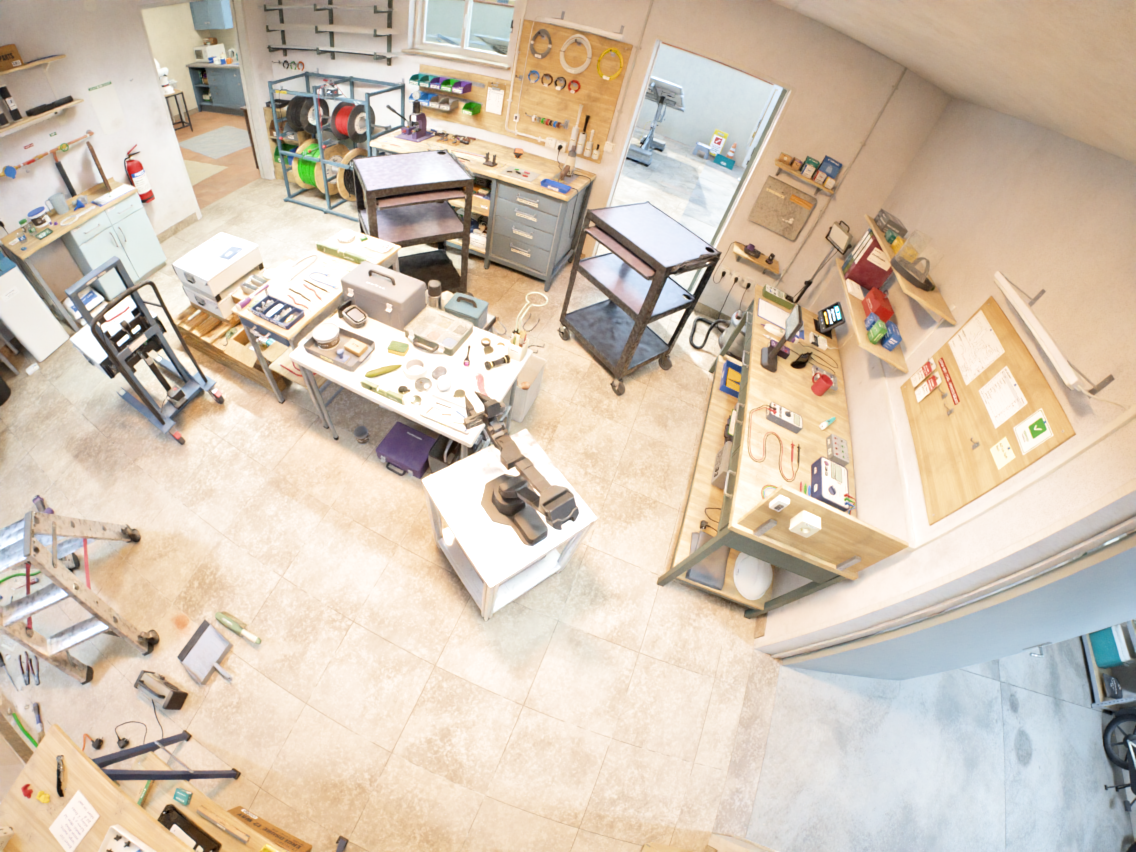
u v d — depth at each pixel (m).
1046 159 1.033
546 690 1.790
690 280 4.150
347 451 2.270
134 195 2.189
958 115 1.698
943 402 1.426
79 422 1.841
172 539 1.699
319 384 2.120
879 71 1.890
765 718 1.868
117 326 1.682
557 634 1.961
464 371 1.869
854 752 1.794
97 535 1.313
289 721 1.424
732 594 2.061
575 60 2.524
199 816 0.889
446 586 1.980
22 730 0.911
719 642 2.087
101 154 2.016
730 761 1.712
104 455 1.797
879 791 1.659
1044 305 1.002
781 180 2.709
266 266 3.019
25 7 1.036
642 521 2.436
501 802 1.450
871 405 1.987
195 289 2.159
